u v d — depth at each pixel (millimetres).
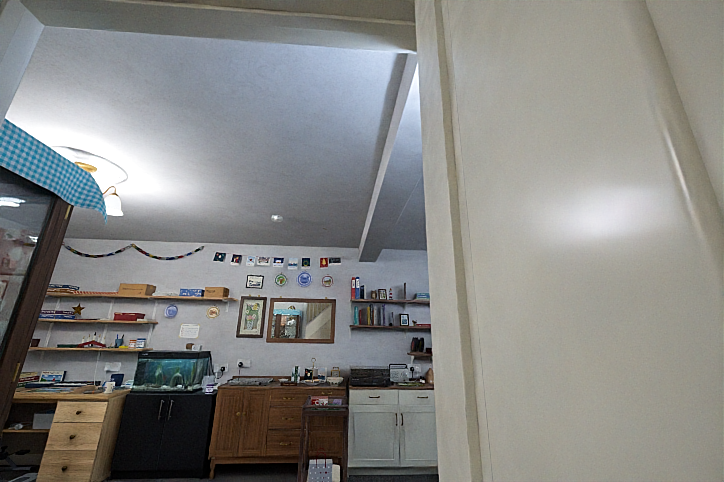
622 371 152
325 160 2024
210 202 2712
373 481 2911
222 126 1707
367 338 3742
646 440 139
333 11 686
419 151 1582
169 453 2920
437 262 434
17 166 769
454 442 350
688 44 135
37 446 3199
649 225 141
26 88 1461
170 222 3228
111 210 2288
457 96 391
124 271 3780
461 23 386
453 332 365
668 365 131
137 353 3521
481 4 330
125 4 667
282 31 734
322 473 2385
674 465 127
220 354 3577
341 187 2393
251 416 3026
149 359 3511
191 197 2617
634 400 145
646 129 144
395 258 4066
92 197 985
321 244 3930
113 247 3857
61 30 1174
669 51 143
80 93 1486
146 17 706
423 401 3213
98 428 2803
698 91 131
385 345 3732
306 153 1949
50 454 2722
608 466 158
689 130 133
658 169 138
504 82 276
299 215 2976
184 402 3054
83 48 1248
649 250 141
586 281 176
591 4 180
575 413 181
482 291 303
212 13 683
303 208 2808
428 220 487
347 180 2283
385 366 3661
